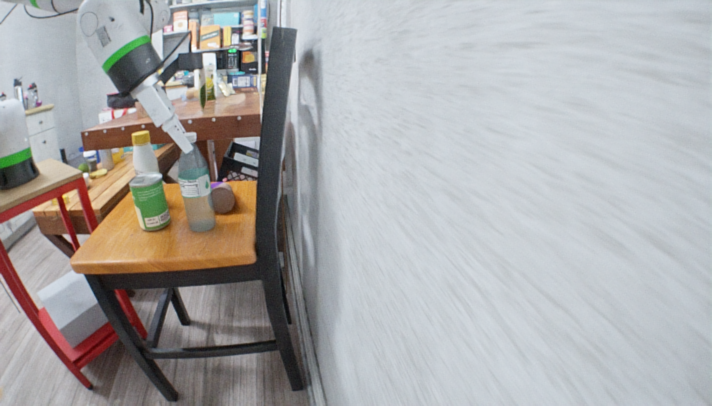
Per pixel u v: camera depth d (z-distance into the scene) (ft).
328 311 1.511
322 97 1.309
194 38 7.746
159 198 1.739
